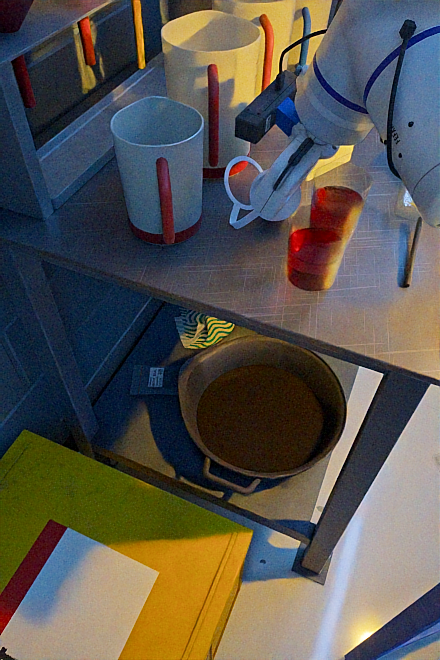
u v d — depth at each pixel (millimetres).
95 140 855
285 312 608
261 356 1376
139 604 880
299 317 603
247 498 1172
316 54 514
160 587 899
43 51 855
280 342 1344
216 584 900
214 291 630
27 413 1150
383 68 434
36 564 921
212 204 747
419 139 412
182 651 836
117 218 723
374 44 439
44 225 712
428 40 413
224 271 654
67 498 1002
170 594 891
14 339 1021
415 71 414
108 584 901
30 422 1174
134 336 1580
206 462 1116
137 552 937
